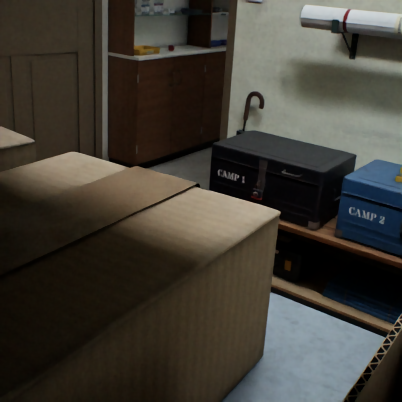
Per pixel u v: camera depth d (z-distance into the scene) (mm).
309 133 2873
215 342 288
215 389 304
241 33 2948
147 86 4108
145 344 231
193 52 4430
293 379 340
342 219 2382
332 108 2768
